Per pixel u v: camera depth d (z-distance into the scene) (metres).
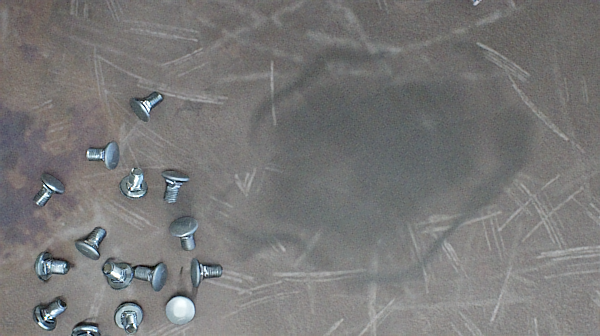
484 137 0.525
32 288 0.515
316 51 0.532
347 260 0.516
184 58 0.532
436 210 0.519
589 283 0.514
